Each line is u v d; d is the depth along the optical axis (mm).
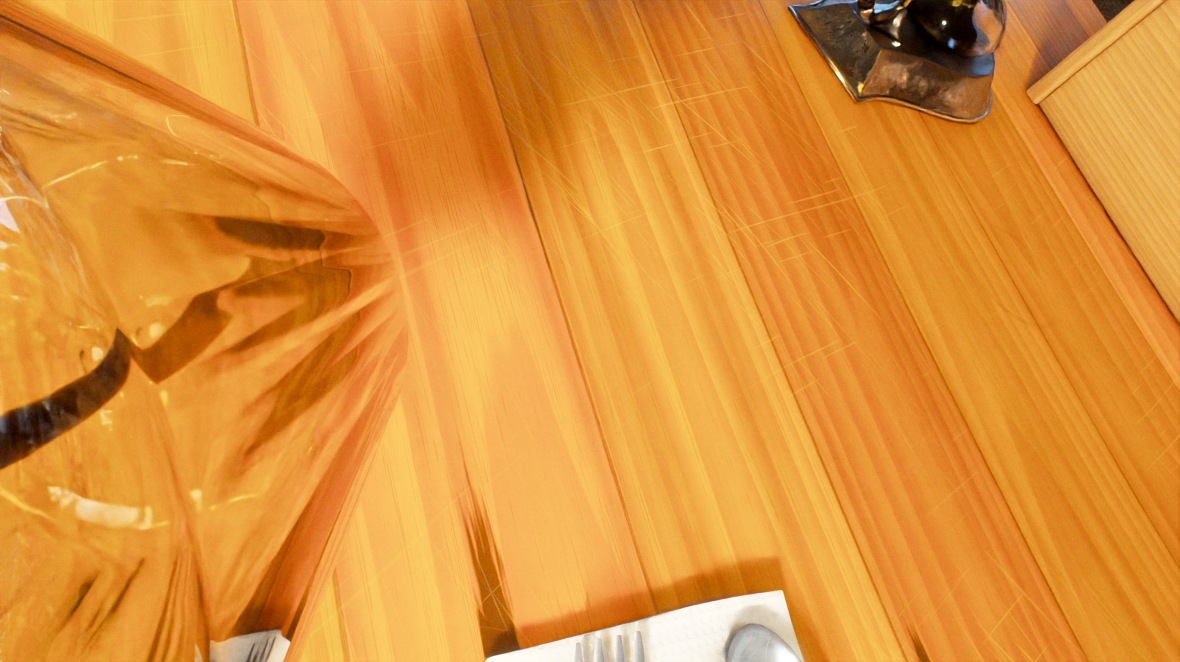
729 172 411
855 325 398
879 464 360
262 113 301
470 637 246
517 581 260
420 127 332
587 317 325
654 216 371
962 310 445
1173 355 525
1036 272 500
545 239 334
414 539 252
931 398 398
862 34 503
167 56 295
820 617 307
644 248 358
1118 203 571
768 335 367
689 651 270
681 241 371
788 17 512
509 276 317
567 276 330
